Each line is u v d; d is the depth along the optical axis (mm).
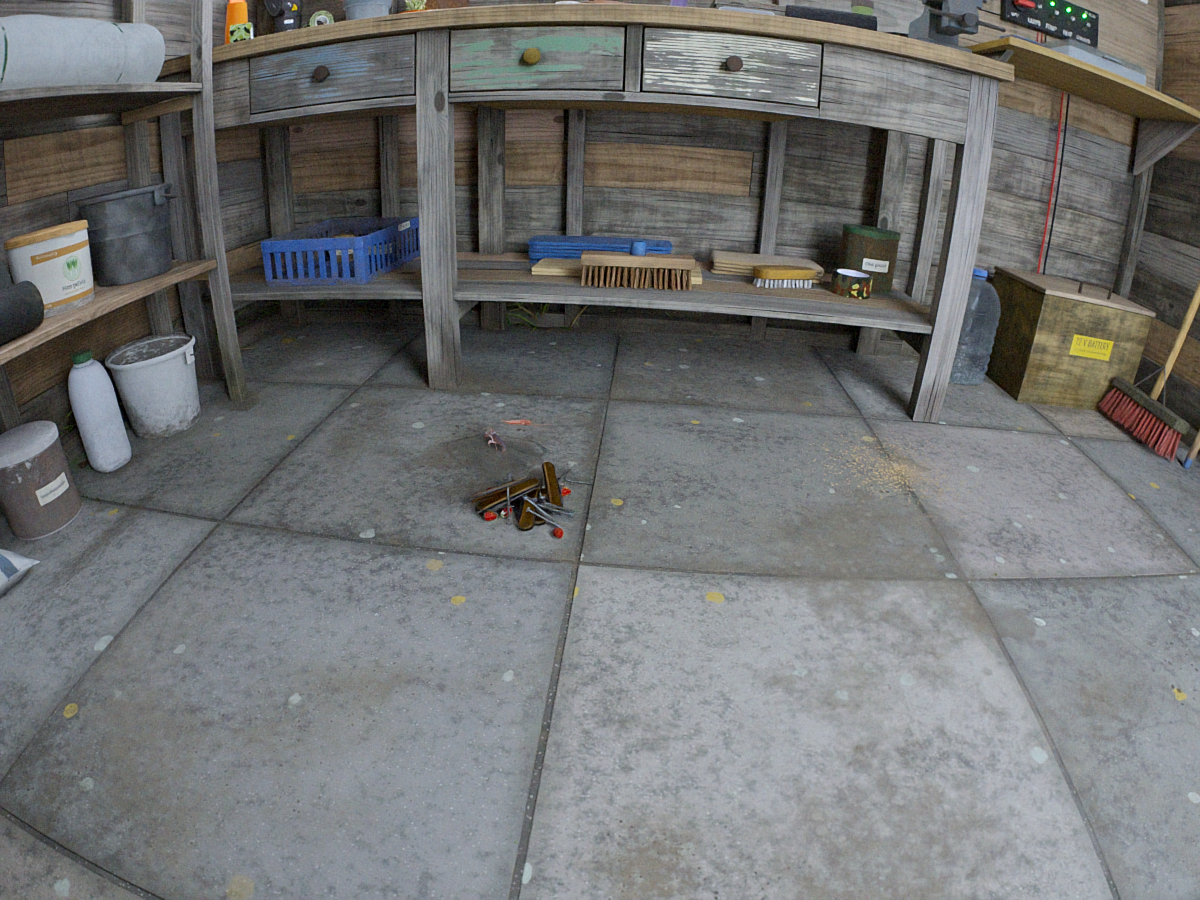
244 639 694
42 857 361
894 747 585
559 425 1284
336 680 655
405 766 561
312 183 1782
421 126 1160
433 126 1159
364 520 951
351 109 1148
